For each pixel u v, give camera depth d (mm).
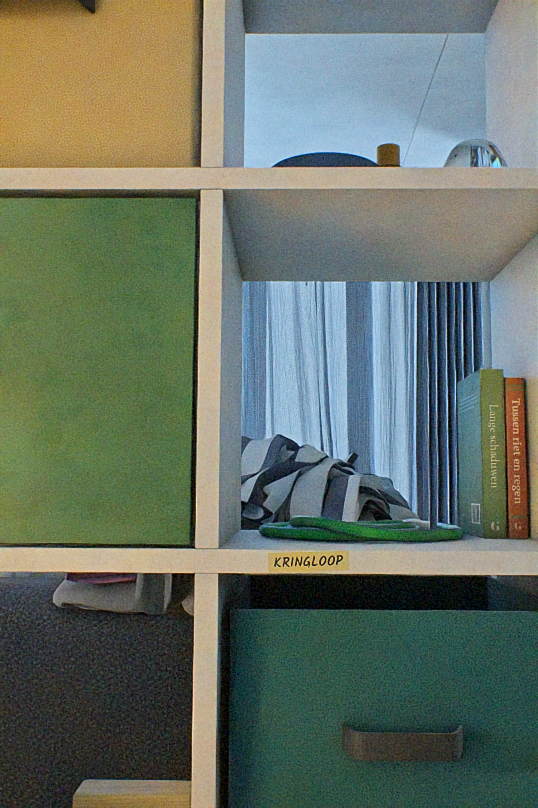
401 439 4527
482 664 759
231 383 903
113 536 749
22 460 757
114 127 820
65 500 753
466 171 776
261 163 4307
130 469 755
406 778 749
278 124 3846
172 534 748
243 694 759
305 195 795
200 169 780
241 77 1071
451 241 939
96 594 1507
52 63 828
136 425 759
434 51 3199
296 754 753
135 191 786
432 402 4540
